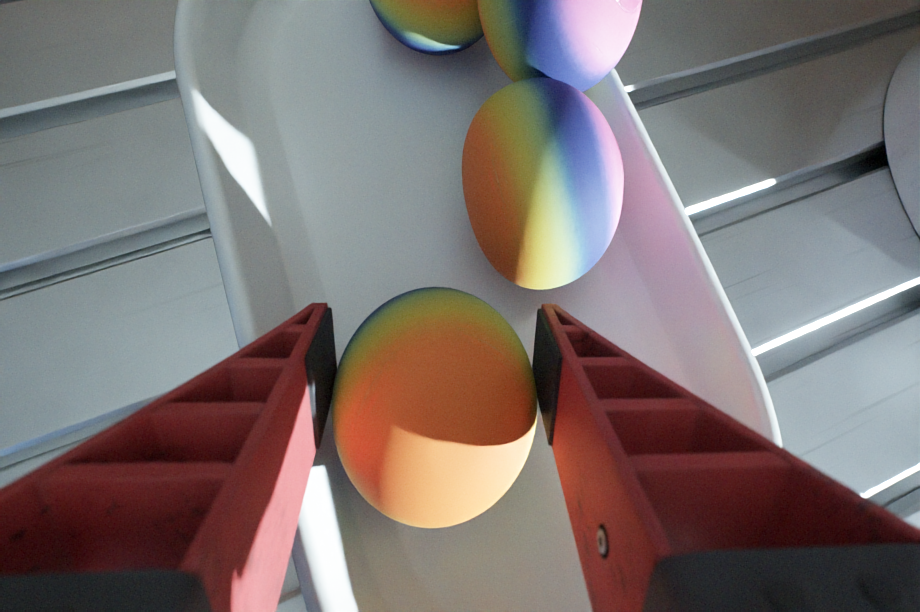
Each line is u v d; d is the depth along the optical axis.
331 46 0.180
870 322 0.200
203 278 0.163
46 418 0.146
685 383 0.155
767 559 0.059
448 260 0.162
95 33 0.183
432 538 0.139
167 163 0.172
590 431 0.085
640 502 0.067
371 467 0.106
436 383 0.103
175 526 0.071
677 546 0.080
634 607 0.066
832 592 0.056
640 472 0.073
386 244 0.162
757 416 0.137
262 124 0.166
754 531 0.080
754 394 0.139
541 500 0.145
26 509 0.066
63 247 0.161
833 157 0.206
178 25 0.150
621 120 0.161
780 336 0.180
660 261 0.157
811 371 0.178
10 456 0.146
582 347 0.114
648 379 0.098
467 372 0.105
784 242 0.192
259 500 0.074
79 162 0.169
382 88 0.178
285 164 0.165
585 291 0.165
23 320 0.153
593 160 0.120
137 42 0.184
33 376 0.149
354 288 0.156
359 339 0.112
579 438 0.092
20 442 0.144
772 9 0.225
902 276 0.193
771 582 0.056
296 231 0.158
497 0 0.130
